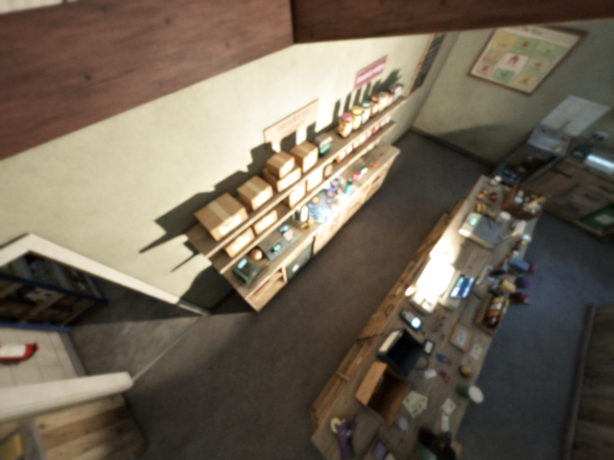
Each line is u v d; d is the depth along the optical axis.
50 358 2.131
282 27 1.073
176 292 1.876
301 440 2.074
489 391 2.311
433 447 1.277
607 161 2.892
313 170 1.856
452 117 4.128
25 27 0.554
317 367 2.393
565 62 2.862
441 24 0.740
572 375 2.404
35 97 0.633
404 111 3.696
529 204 2.368
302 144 1.776
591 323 2.643
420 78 3.229
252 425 2.124
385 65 2.226
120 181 1.004
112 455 1.710
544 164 3.568
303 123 1.761
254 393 2.258
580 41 2.671
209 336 2.534
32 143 0.683
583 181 3.037
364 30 0.908
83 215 0.974
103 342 2.478
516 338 2.593
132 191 1.072
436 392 1.560
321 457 2.015
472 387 1.459
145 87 0.811
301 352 2.467
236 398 2.233
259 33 1.006
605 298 2.877
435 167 4.181
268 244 2.106
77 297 2.340
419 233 3.363
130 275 1.382
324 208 2.440
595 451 1.901
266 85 1.286
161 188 1.180
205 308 2.503
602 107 2.881
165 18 0.739
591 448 1.933
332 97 1.865
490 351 2.514
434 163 4.242
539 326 2.672
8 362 1.750
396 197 3.749
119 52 0.706
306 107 1.667
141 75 0.782
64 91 0.668
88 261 1.104
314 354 2.459
